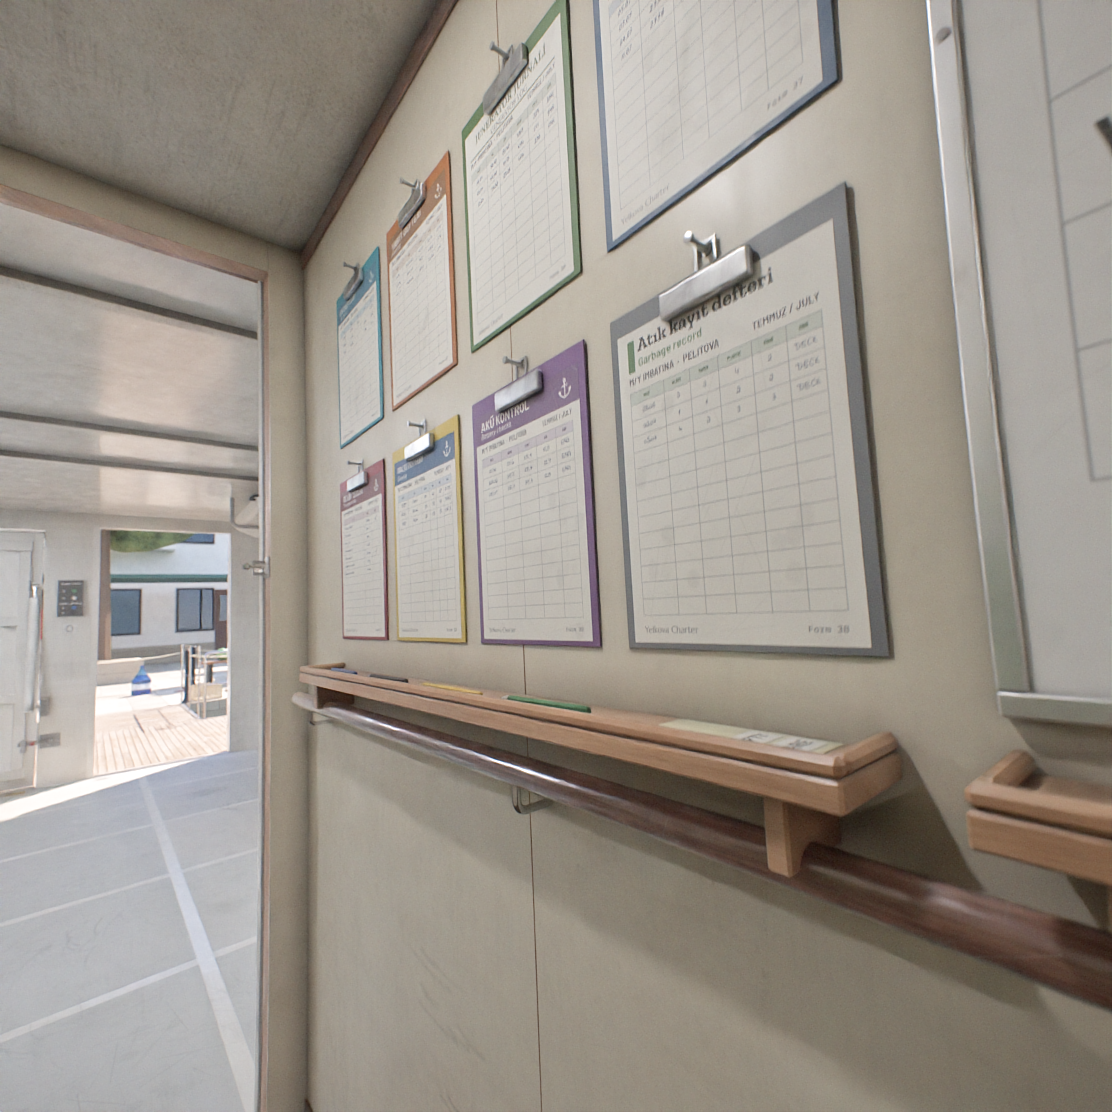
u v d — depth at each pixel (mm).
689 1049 477
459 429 798
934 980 341
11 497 3828
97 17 869
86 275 1480
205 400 2321
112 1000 1729
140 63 938
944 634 339
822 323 395
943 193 335
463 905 764
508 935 682
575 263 604
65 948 2027
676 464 492
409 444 893
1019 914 271
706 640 465
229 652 5003
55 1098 1389
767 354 427
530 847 651
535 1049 637
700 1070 468
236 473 3465
